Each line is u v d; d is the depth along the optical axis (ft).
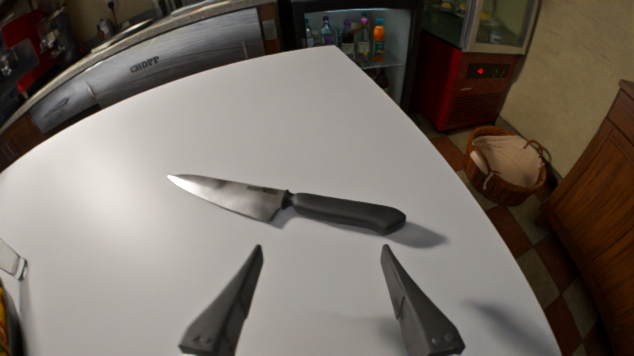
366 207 0.759
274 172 1.002
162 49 2.233
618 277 1.330
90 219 0.882
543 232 3.025
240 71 1.810
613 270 1.445
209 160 1.088
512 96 4.234
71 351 0.446
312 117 1.252
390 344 0.541
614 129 1.382
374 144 1.077
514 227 3.197
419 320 0.320
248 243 0.787
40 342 0.413
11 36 1.084
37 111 1.927
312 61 1.809
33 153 1.548
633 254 1.125
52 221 0.877
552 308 2.173
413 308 0.348
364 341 0.556
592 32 1.764
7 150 1.902
